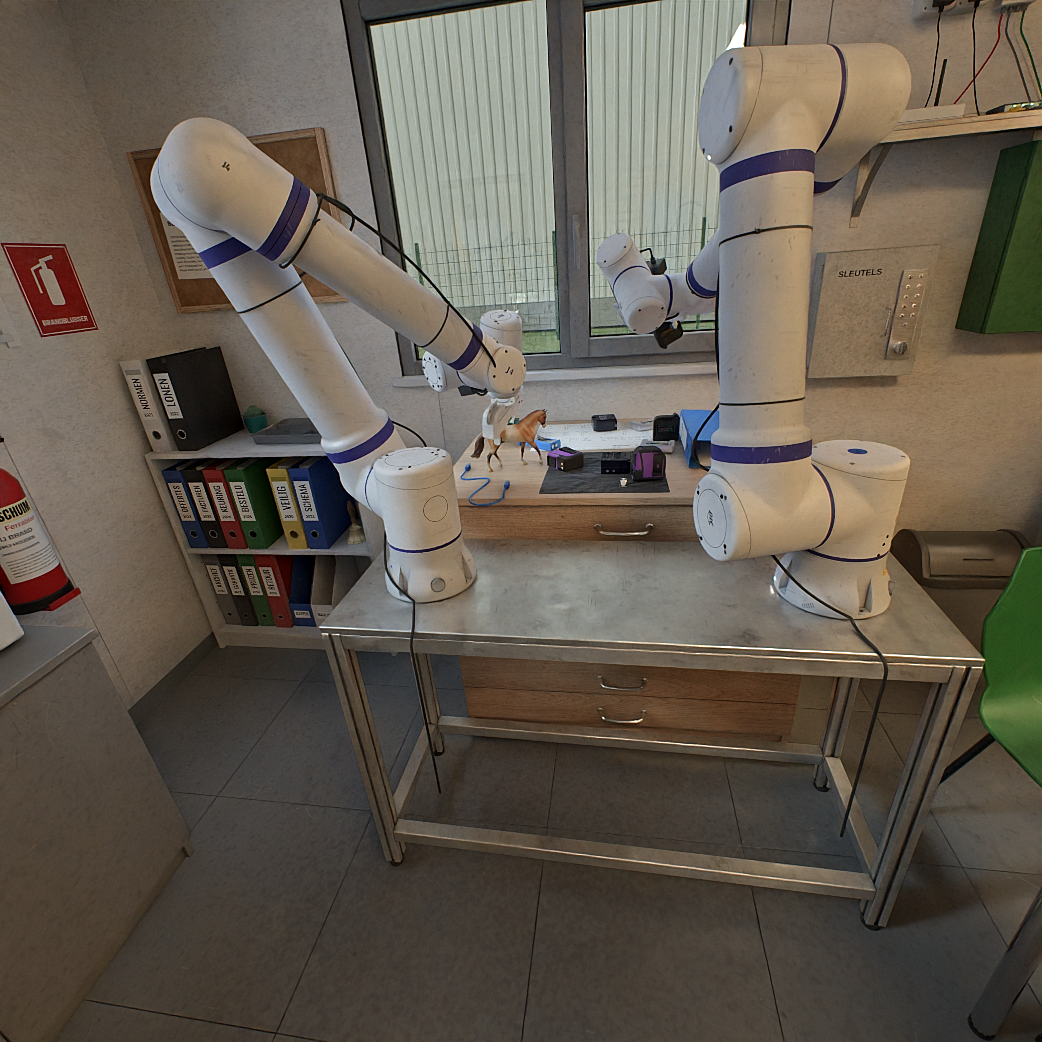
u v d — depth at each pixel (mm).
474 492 1394
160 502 2030
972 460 1833
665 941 1202
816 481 899
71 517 1698
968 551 1701
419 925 1268
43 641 1126
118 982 1207
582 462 1510
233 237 896
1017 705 1130
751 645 933
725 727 1589
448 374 1222
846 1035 1039
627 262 1344
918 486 1898
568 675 1592
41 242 1608
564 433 1828
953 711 919
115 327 1846
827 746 1427
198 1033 1114
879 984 1106
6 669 1048
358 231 1810
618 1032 1067
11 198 1528
